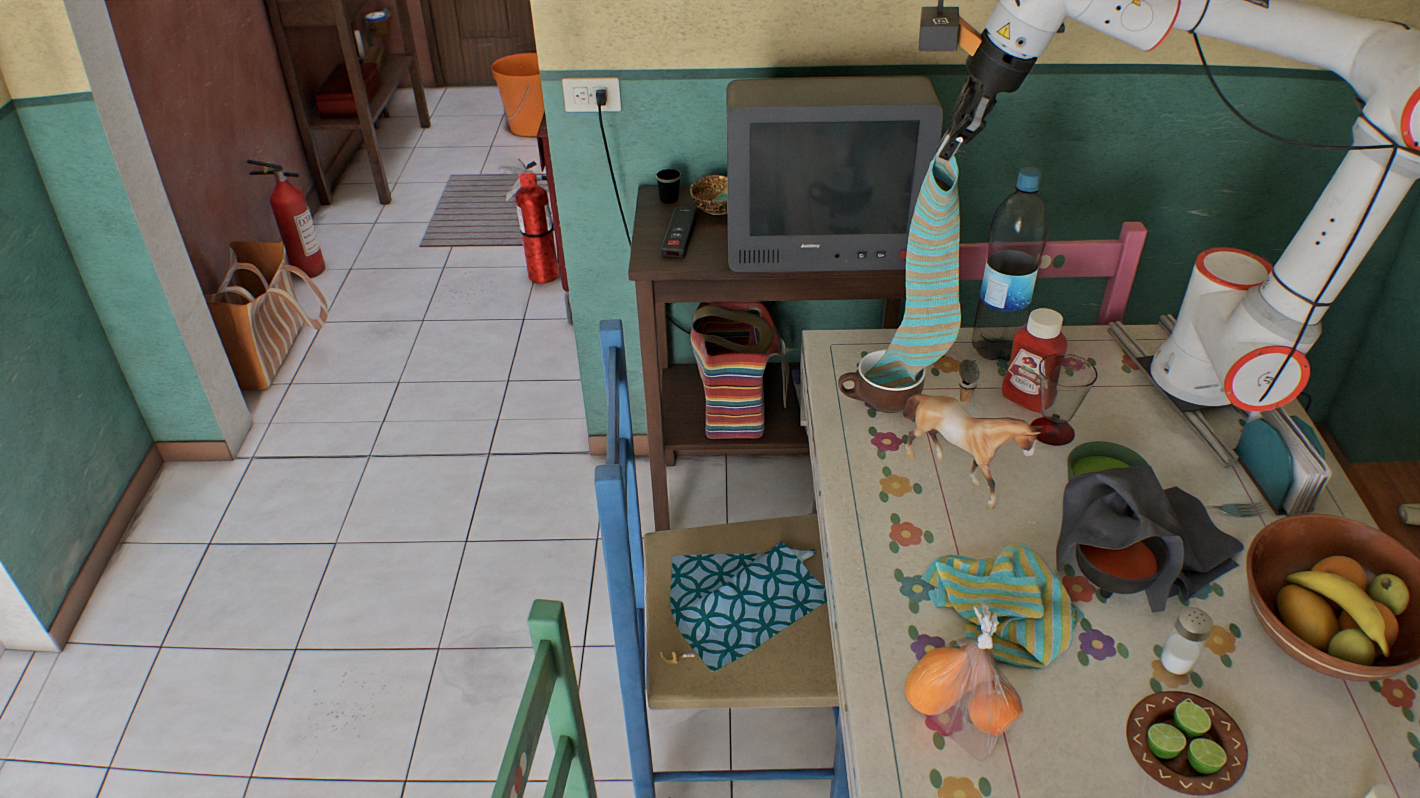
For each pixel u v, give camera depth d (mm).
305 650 2188
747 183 1751
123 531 2456
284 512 2518
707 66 2007
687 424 2256
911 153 1715
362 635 2218
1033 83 2033
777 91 1713
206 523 2490
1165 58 1998
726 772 1725
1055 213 2222
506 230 3600
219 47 2985
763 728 2025
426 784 1937
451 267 3420
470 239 3553
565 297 3063
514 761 996
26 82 1993
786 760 1969
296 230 3258
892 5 1934
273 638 2212
